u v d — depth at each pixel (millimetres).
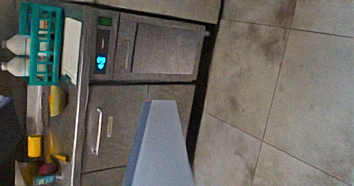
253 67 1595
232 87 1715
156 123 56
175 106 62
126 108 1499
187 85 1709
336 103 1254
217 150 1821
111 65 1385
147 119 59
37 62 1431
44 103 1787
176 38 1583
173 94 1664
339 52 1240
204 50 1896
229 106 1737
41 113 1835
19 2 1726
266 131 1537
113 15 1321
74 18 1340
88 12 1233
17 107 1885
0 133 61
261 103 1558
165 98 1637
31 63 1415
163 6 1474
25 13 1597
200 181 1950
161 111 60
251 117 1612
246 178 1647
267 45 1522
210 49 1853
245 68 1638
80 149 1392
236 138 1699
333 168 1269
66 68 1426
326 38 1282
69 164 1437
